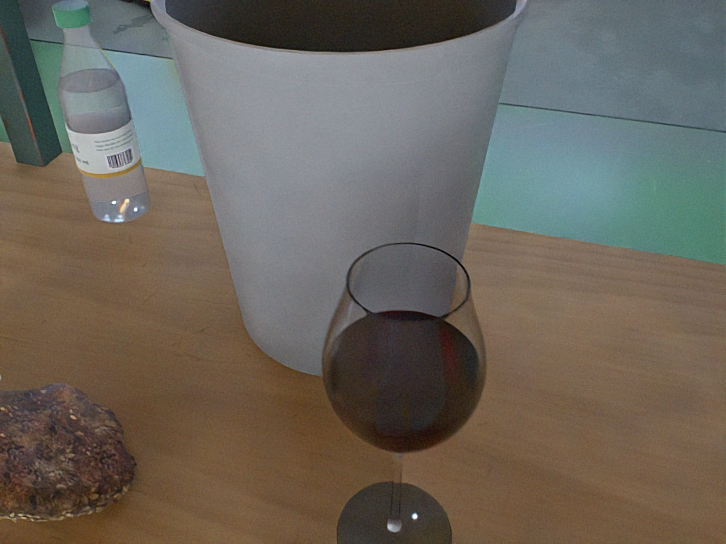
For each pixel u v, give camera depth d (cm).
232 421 58.2
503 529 51.0
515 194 116.7
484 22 56.5
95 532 50.7
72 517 49.4
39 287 70.9
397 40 63.7
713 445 56.7
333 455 55.7
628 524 51.4
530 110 139.4
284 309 57.0
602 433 57.5
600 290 71.0
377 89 42.5
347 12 63.3
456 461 55.3
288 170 46.8
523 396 60.4
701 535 50.8
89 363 63.1
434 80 43.4
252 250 54.3
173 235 77.7
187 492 53.2
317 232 50.1
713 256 104.3
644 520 51.7
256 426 57.8
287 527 51.0
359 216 49.0
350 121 43.8
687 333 66.4
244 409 59.1
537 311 68.5
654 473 54.7
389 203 48.8
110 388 60.9
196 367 62.7
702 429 57.9
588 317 67.9
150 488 53.5
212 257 74.7
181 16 53.3
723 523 51.5
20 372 62.3
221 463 55.1
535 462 55.3
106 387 61.0
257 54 41.1
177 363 63.1
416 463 55.2
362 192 47.6
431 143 46.7
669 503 52.7
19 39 80.3
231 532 50.7
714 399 60.3
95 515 51.8
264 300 57.8
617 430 57.8
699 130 133.3
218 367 62.7
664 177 120.7
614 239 107.3
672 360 63.7
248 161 47.9
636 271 73.3
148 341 65.2
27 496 47.5
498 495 53.1
